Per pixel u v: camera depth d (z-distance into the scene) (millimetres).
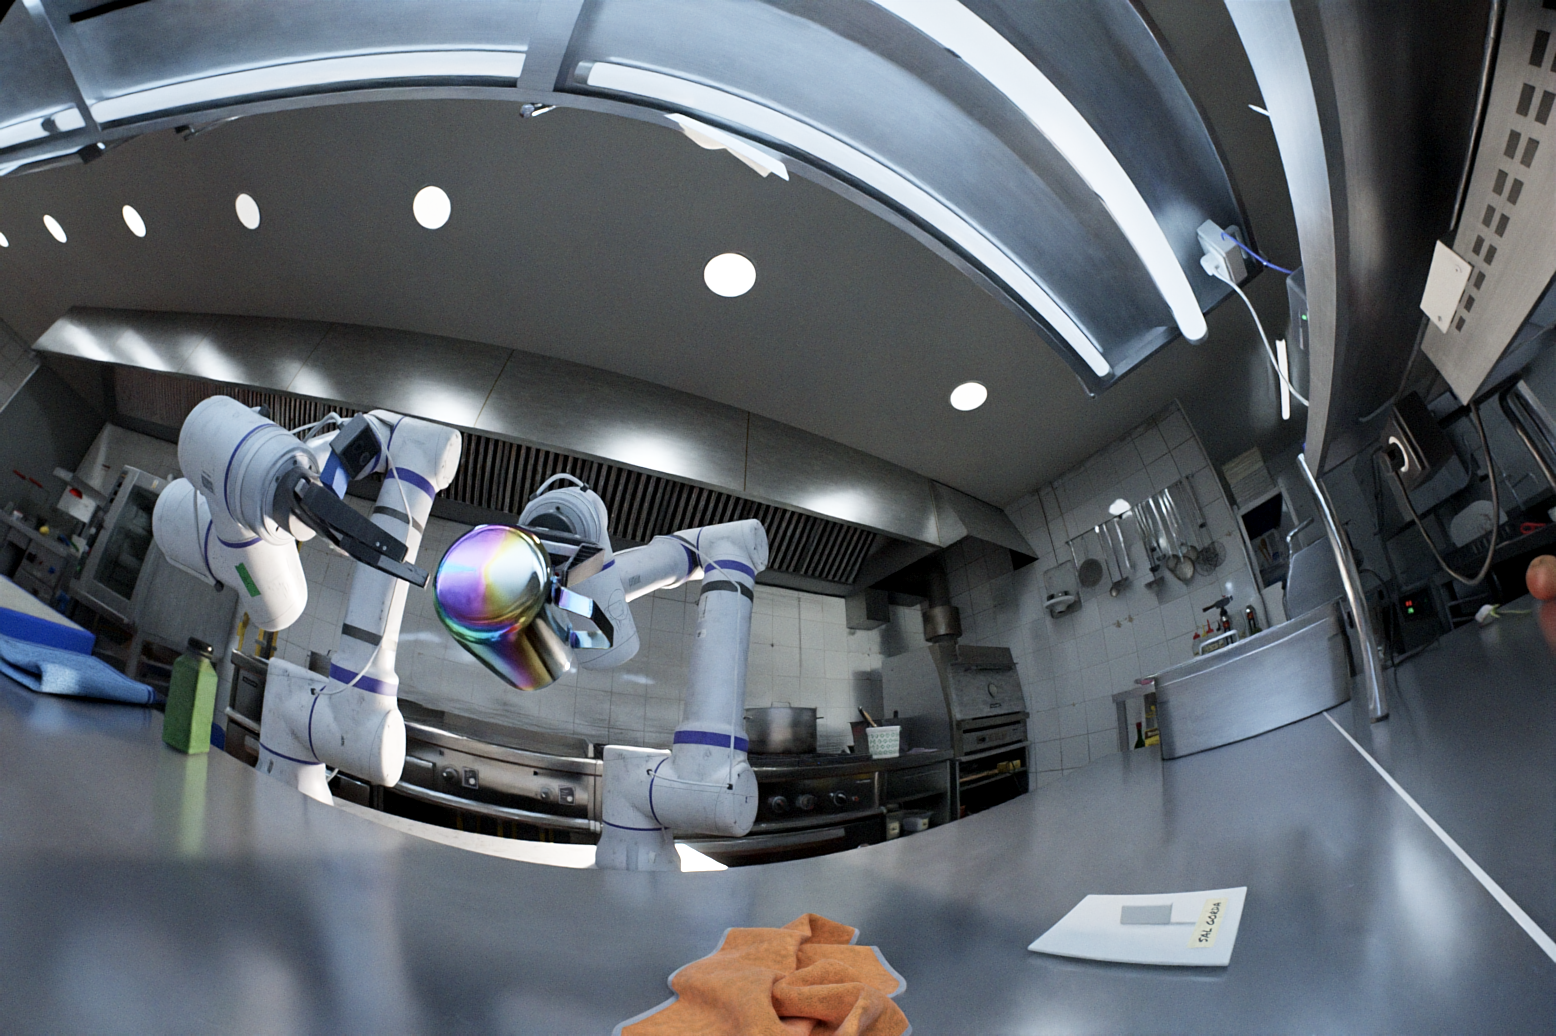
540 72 232
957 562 3302
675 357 1756
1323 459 218
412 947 96
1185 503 1652
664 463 1742
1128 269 505
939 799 1902
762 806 1463
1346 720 175
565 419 1586
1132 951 103
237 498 121
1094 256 519
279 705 302
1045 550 2561
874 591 3069
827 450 2253
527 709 1902
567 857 674
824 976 150
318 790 321
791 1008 123
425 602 1792
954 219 497
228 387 815
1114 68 187
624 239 1202
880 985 160
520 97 256
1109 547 2111
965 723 2024
